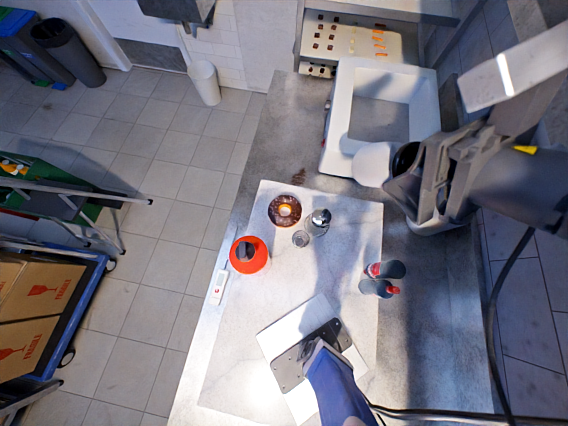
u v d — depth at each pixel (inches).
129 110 75.00
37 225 59.86
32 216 58.80
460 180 6.76
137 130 71.99
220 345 19.23
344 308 20.45
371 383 18.39
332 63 35.18
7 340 37.46
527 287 15.93
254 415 17.51
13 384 47.06
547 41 4.52
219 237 59.40
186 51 68.77
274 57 65.46
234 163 67.95
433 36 37.37
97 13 66.34
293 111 30.27
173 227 60.22
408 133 27.57
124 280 55.05
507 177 6.00
